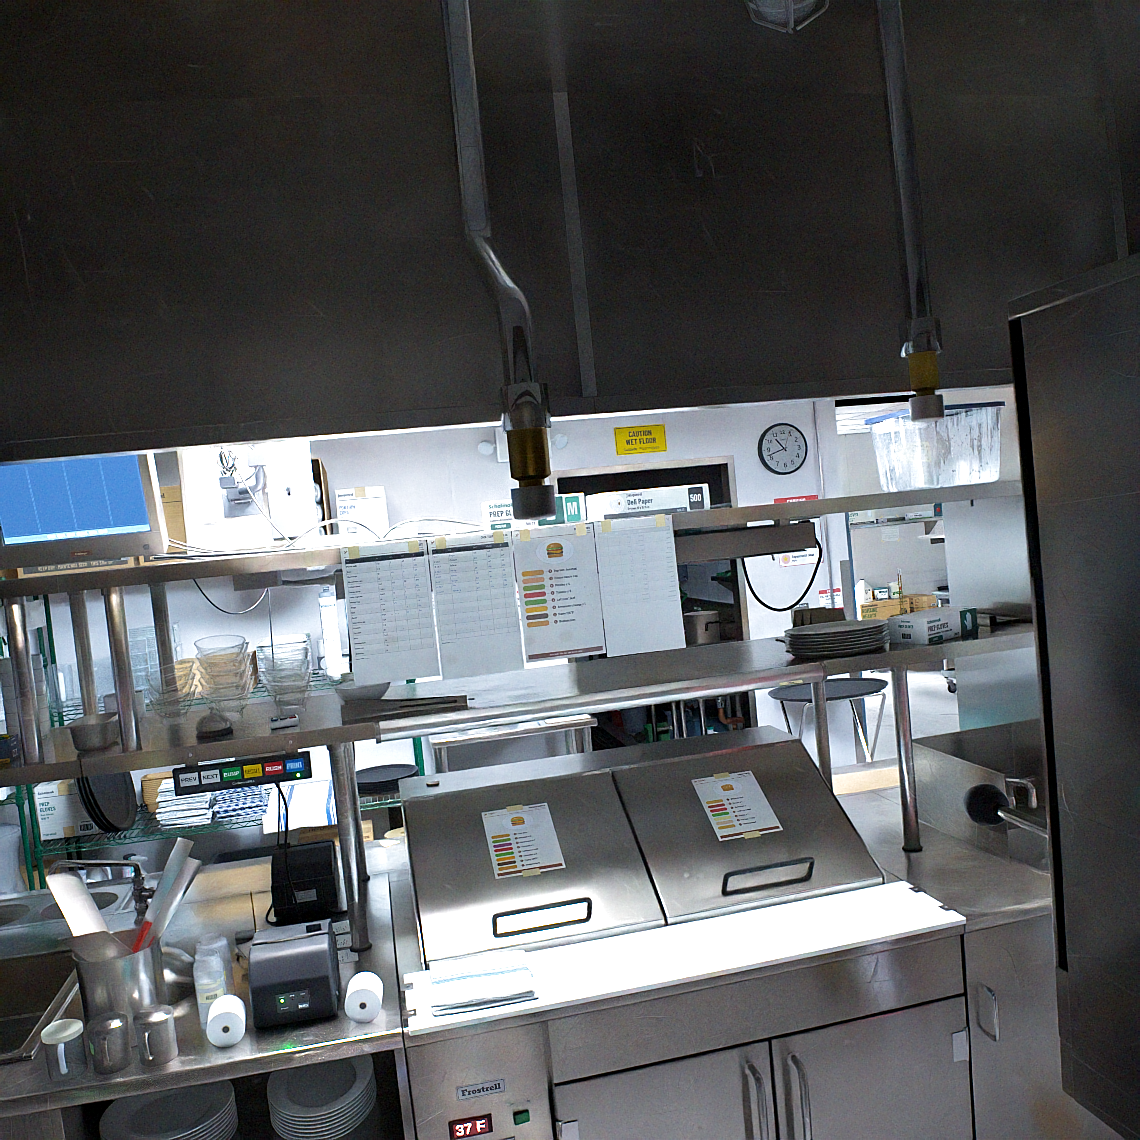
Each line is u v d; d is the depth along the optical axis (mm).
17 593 2140
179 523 4647
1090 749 557
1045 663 595
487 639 2352
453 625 2335
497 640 2358
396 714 2376
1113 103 1857
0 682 2465
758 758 2730
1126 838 535
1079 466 543
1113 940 552
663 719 9256
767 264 1717
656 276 1676
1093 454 531
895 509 11317
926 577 11418
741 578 5747
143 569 2194
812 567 5842
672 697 2427
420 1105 1989
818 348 1740
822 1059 2113
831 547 5864
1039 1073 2234
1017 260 1819
